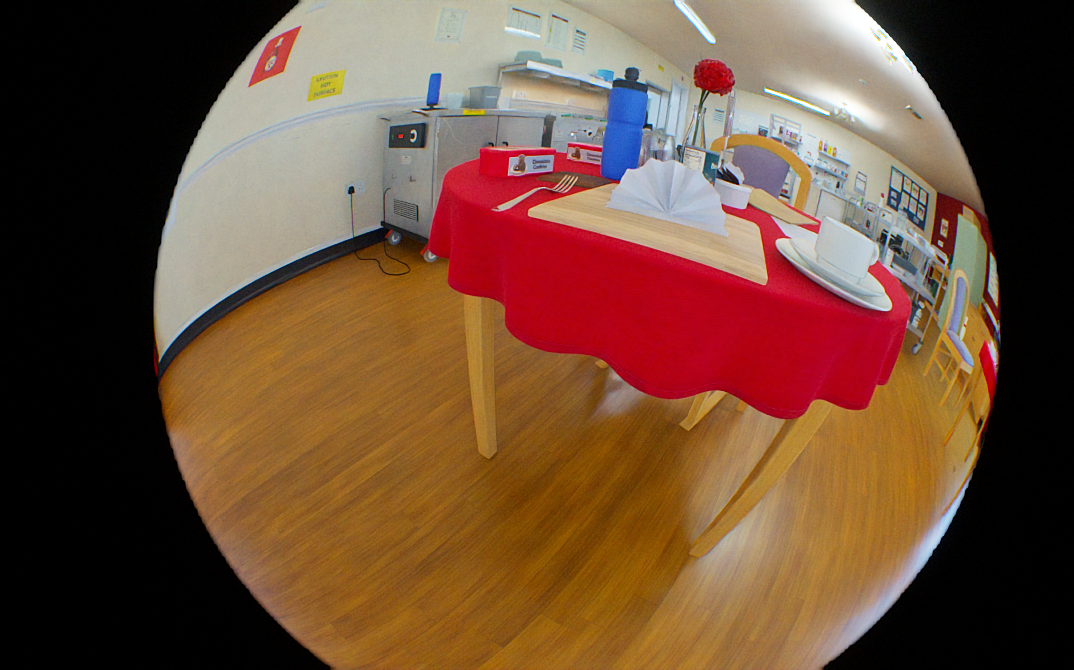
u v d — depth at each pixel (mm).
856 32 767
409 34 1534
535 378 1298
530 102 2875
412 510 766
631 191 418
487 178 553
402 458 903
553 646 502
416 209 1867
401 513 748
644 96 562
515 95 2667
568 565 712
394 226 2064
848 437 1117
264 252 1446
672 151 584
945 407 1238
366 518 697
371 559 596
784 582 617
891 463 943
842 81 2098
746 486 580
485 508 824
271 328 1258
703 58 3851
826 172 4994
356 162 1820
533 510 843
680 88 5946
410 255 2099
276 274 1586
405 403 1090
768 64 2965
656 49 4020
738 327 305
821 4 734
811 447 1083
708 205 402
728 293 290
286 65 855
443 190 513
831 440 1109
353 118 1617
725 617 556
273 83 861
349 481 778
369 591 509
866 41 775
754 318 297
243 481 571
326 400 1008
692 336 307
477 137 1794
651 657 473
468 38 1956
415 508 774
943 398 1216
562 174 598
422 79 1888
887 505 751
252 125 915
